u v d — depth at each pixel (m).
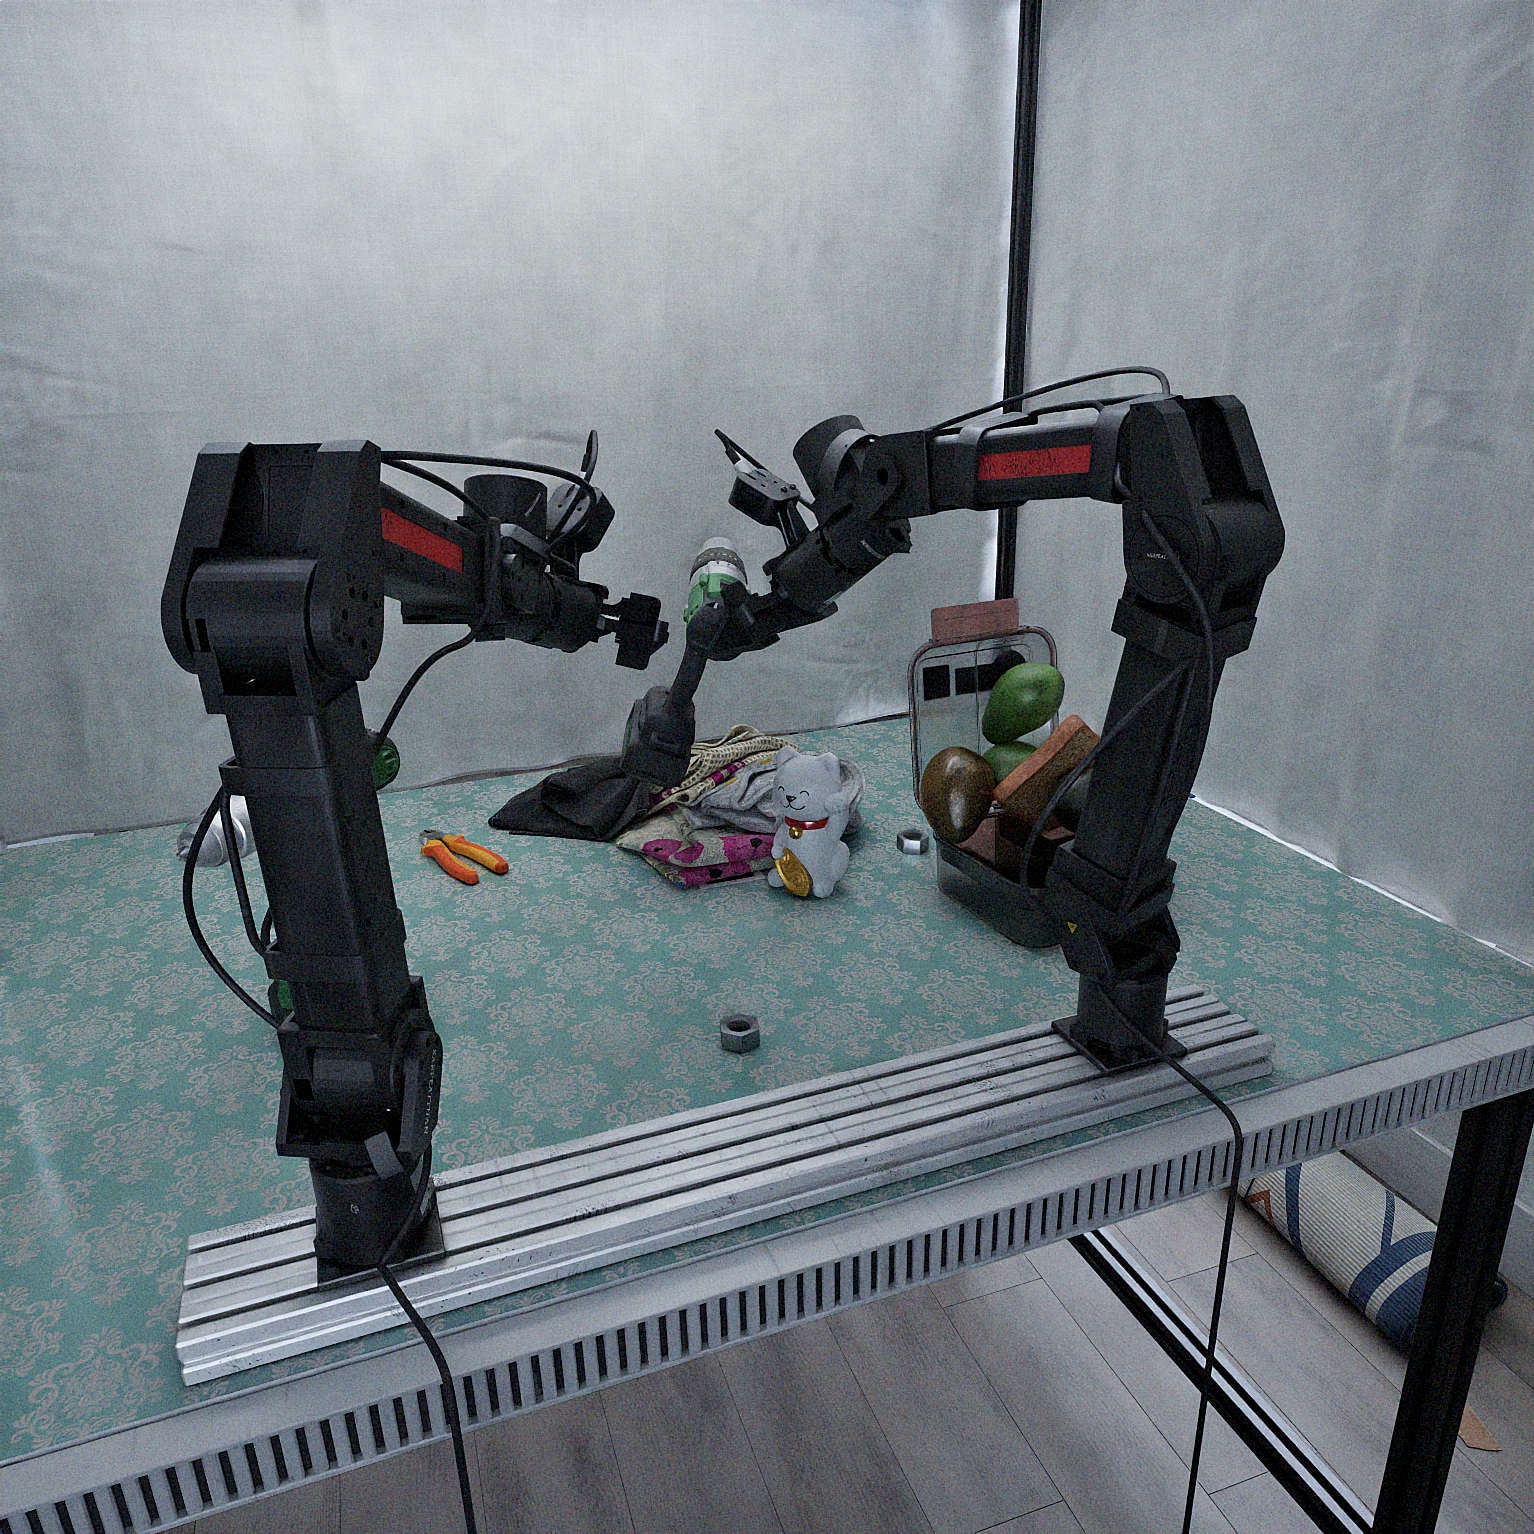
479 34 1.269
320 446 0.584
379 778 0.979
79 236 1.198
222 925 1.150
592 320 1.409
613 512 0.945
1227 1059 0.853
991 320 1.576
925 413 1.601
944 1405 1.674
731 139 1.395
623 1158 0.759
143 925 1.154
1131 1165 0.790
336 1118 0.687
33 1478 0.590
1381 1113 0.870
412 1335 0.666
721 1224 0.732
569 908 1.165
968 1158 0.791
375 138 1.262
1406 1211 1.862
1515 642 0.988
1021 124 1.481
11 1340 0.670
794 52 1.389
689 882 1.196
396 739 1.467
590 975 1.040
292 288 1.283
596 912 1.156
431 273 1.331
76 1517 0.589
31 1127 0.855
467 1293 0.681
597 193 1.365
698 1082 0.886
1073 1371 1.723
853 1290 0.737
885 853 1.270
